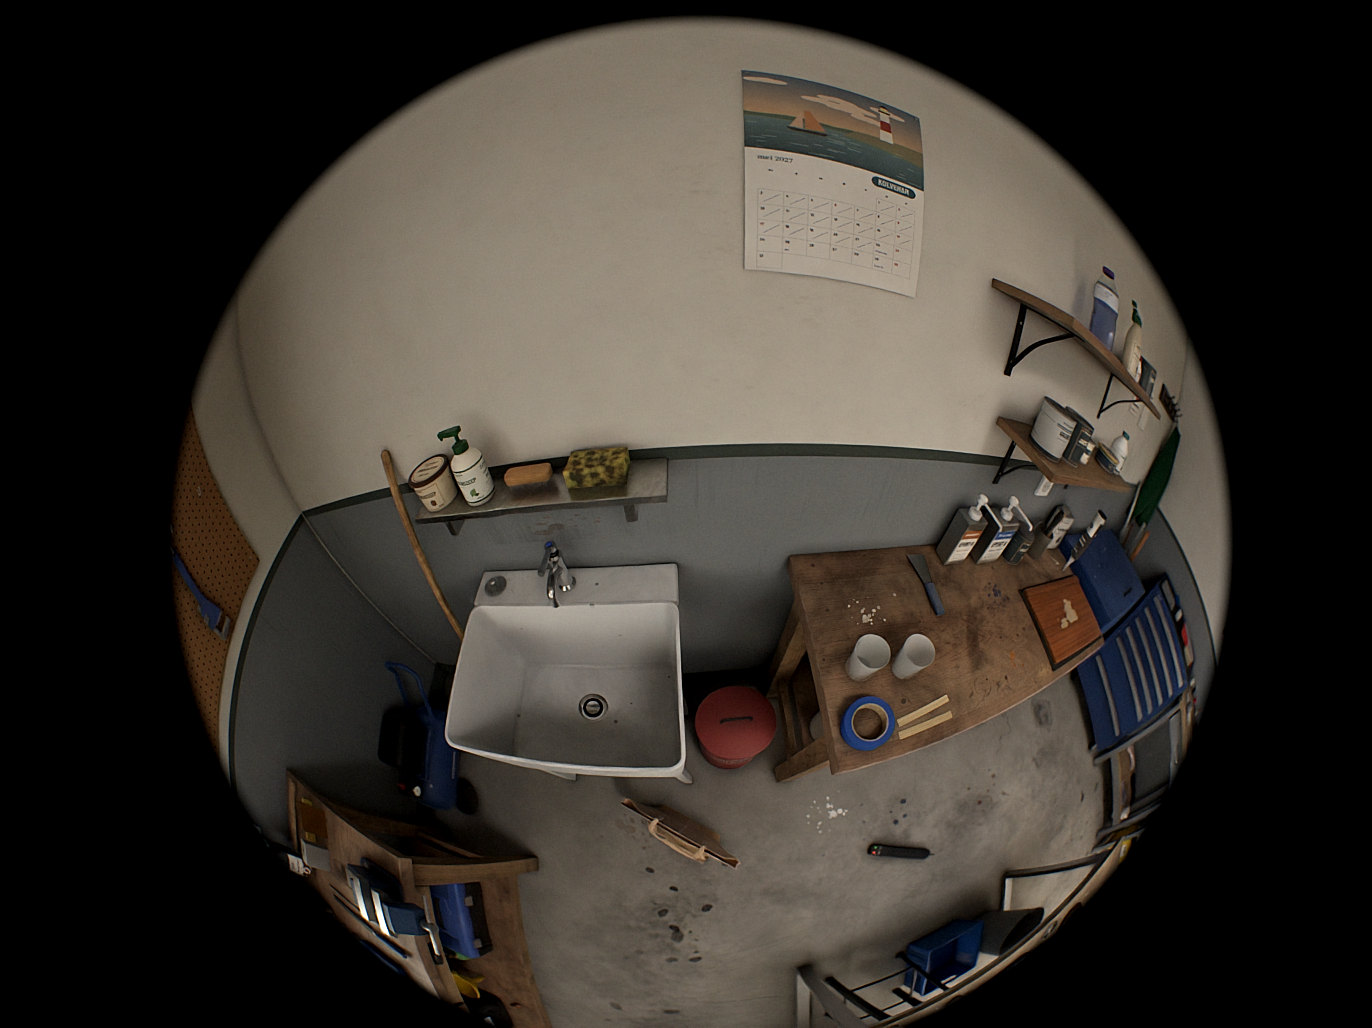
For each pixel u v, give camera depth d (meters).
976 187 0.210
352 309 0.305
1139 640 0.642
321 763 0.449
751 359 0.541
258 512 0.391
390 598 0.979
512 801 1.088
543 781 1.178
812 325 0.494
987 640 0.699
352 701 0.749
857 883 0.819
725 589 1.008
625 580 0.866
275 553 0.478
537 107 0.136
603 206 0.325
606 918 0.744
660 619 0.870
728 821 1.097
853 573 0.868
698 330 0.499
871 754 0.562
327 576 0.748
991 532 0.791
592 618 0.855
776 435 0.656
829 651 0.728
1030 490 0.782
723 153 0.266
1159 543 0.651
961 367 0.525
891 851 0.874
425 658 1.317
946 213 0.286
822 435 0.658
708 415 0.618
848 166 0.260
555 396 0.560
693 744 1.335
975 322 0.444
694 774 1.244
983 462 0.705
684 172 0.292
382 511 0.686
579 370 0.531
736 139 0.243
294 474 0.514
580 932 0.666
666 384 0.568
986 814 0.880
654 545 0.856
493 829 0.971
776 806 1.131
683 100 0.176
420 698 1.200
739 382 0.572
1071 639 0.624
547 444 0.630
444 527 0.755
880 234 0.351
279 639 0.446
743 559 0.916
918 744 0.558
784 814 1.103
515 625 0.870
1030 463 0.701
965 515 0.768
